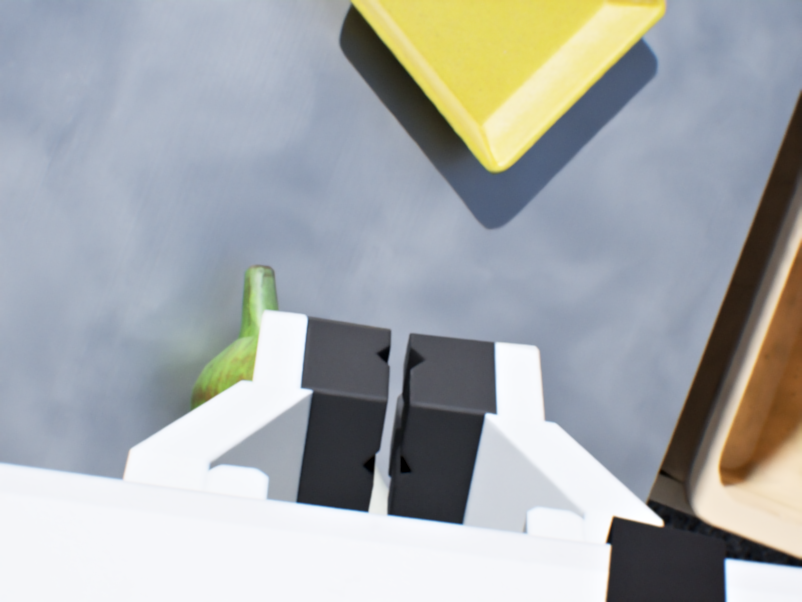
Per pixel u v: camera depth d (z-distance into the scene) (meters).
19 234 0.626
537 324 0.696
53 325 0.633
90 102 0.629
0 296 0.626
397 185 0.671
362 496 0.222
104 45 0.629
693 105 0.709
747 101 0.717
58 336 0.634
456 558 0.179
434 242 0.678
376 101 0.665
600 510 0.202
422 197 0.674
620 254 0.705
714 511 0.909
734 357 0.904
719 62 0.711
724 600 0.175
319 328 0.226
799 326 1.178
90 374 0.639
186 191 0.644
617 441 0.712
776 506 1.020
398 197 0.671
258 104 0.650
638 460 0.717
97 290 0.637
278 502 0.184
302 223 0.660
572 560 0.182
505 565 0.179
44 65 0.623
